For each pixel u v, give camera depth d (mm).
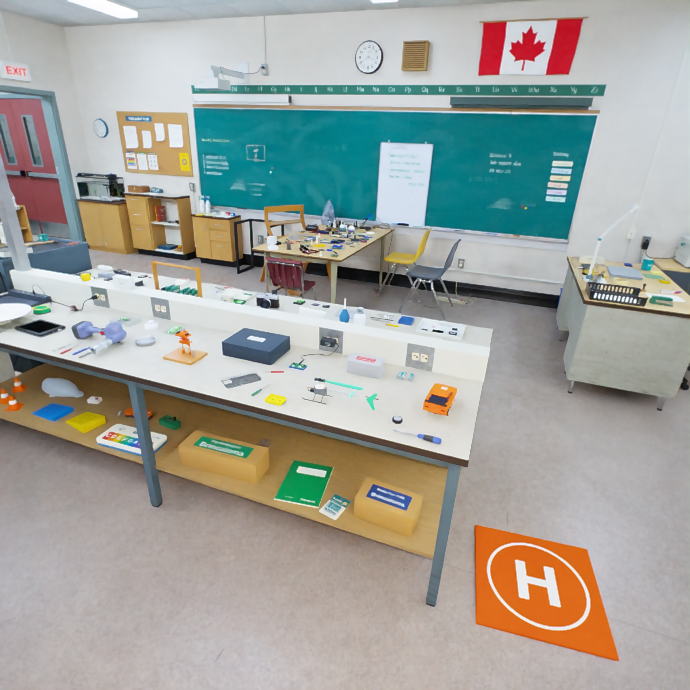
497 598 1783
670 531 2149
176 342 2113
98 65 6041
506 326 4567
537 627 1680
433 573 1676
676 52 3972
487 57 4463
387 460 2183
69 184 6486
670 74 4042
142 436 1982
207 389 1729
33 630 1609
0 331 2143
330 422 1557
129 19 5488
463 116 4737
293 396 1706
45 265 2935
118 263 6218
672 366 3010
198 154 6008
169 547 1956
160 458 2132
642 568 1950
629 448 2745
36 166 7108
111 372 1843
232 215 6019
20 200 7524
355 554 1960
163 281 2990
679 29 3909
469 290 5417
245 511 2162
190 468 2076
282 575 1851
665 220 4471
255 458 1991
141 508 2154
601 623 1704
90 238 6784
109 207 6426
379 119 5041
